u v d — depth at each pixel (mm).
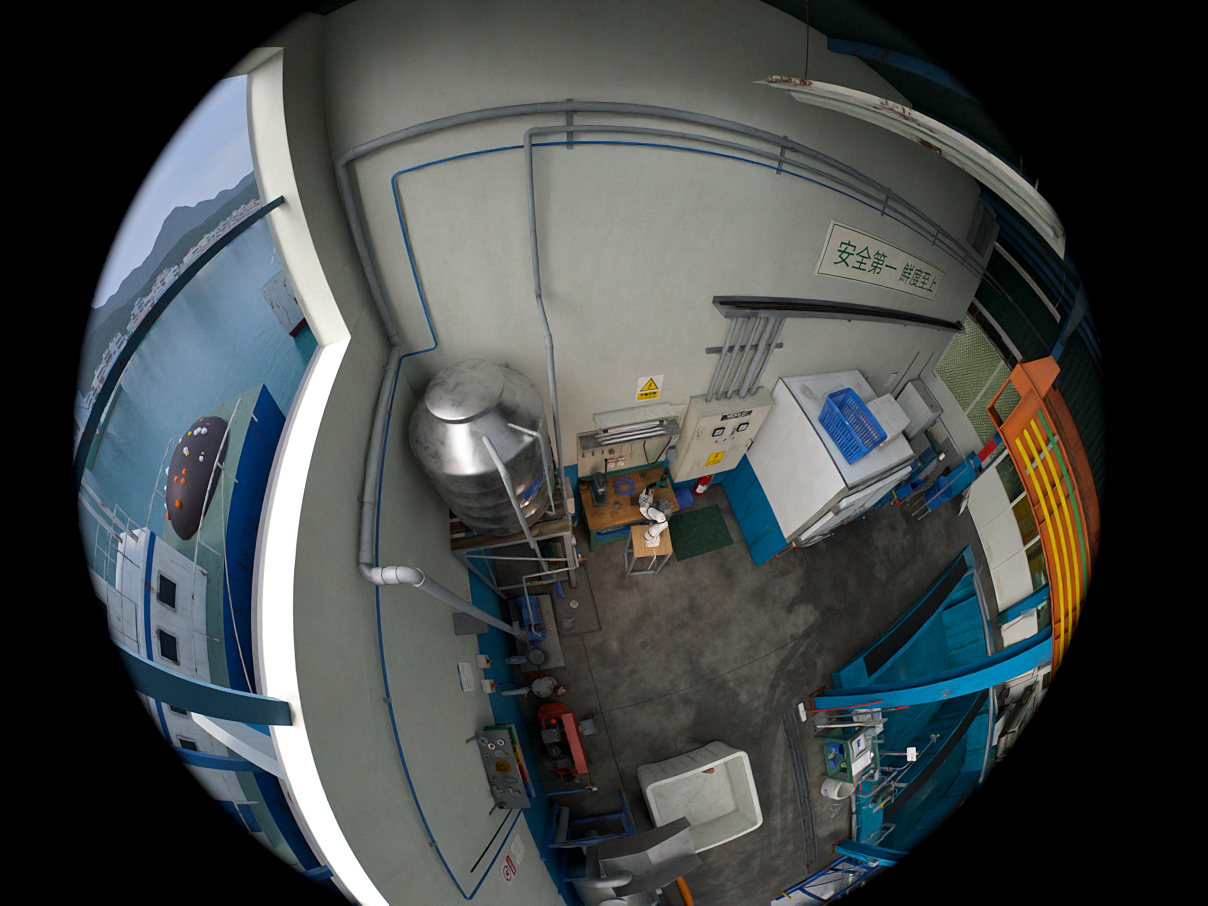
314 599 762
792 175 1402
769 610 3605
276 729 382
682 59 814
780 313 2110
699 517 4376
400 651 1203
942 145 223
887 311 2485
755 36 596
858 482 2360
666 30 655
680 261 1888
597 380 2582
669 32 665
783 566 3934
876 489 2451
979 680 644
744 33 595
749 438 3404
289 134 463
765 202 1575
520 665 3192
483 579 2949
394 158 1005
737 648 3360
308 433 999
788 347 2721
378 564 1199
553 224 1557
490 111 915
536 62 788
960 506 4164
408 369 2052
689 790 2184
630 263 1847
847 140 1099
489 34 590
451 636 1903
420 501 2043
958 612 3212
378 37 373
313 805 247
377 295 1489
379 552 1331
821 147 1195
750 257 1917
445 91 805
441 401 1634
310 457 939
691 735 2756
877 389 3795
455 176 1200
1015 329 2187
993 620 2431
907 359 3359
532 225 1478
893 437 2554
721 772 2288
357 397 1377
